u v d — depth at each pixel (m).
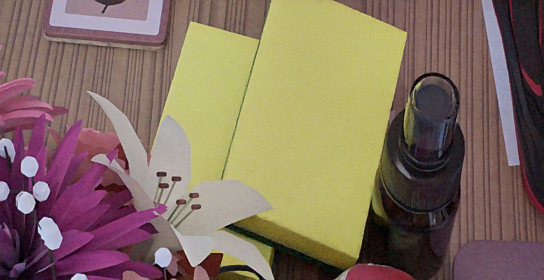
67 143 0.501
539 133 0.750
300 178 0.735
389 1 0.856
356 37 0.781
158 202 0.527
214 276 0.571
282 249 0.743
